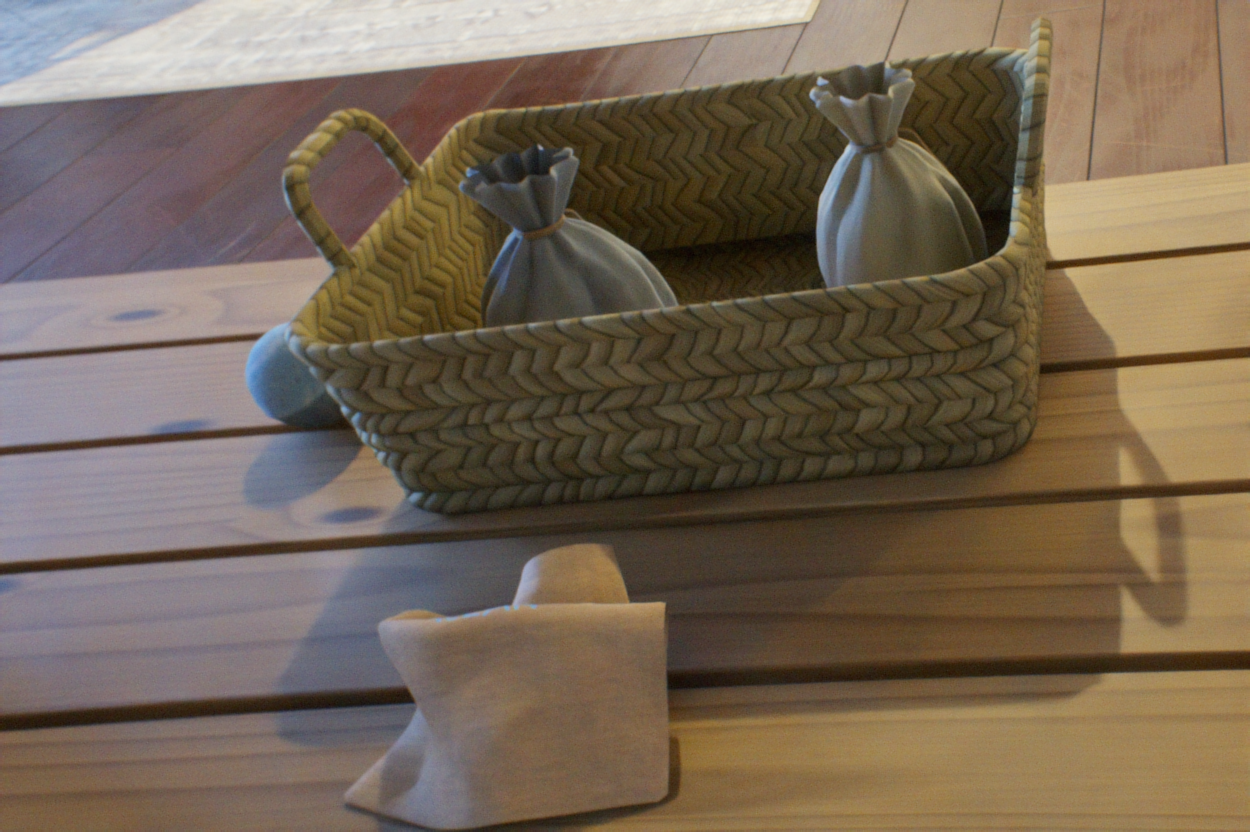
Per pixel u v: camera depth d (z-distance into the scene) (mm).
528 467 693
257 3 2341
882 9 1864
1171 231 815
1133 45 1619
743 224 862
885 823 515
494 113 847
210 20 2302
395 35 2105
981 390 639
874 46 1766
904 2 1870
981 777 523
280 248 1583
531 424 674
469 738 552
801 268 844
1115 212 845
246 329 923
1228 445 651
